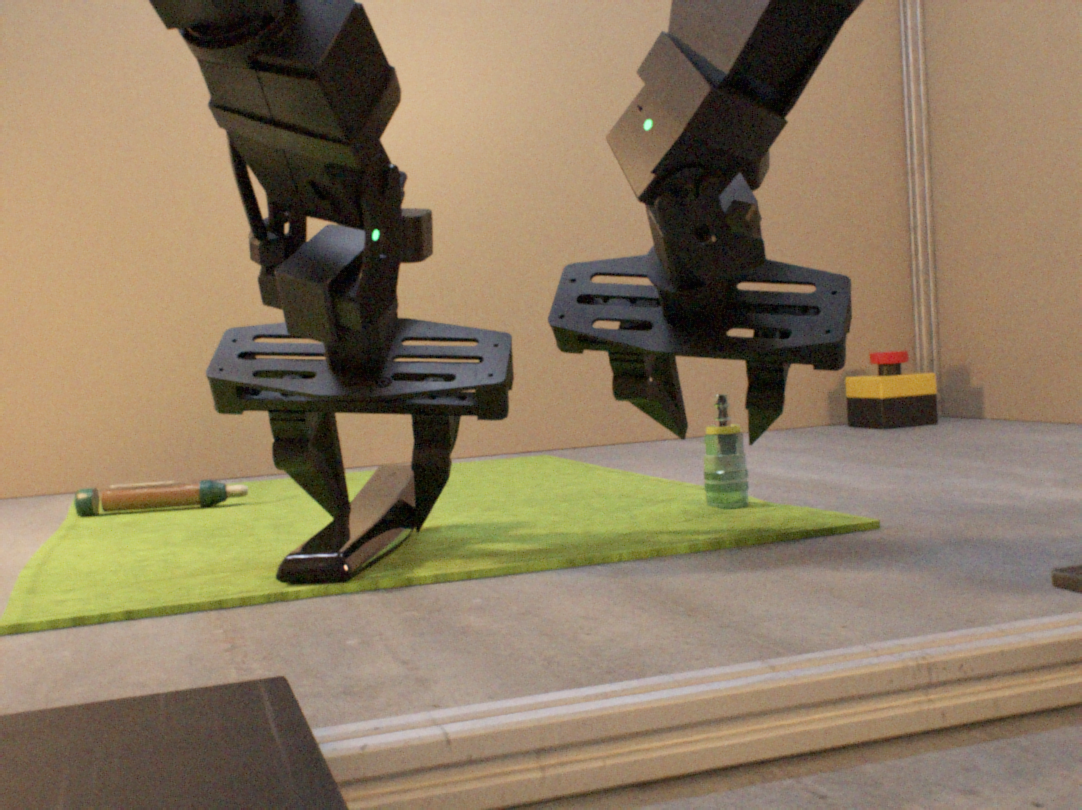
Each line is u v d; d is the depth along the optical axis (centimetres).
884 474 88.7
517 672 40.5
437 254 123.2
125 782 24.0
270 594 55.1
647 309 62.8
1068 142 118.0
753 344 60.0
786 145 134.9
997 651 32.4
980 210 130.9
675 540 62.6
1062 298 120.3
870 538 62.1
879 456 101.3
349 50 46.4
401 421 122.5
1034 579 49.9
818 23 49.3
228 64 46.6
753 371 62.5
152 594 56.6
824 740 30.8
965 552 56.7
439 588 55.9
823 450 109.3
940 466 91.5
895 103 139.0
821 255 136.6
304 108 47.2
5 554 75.8
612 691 30.4
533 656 42.5
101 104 113.1
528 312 126.3
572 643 44.0
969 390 134.9
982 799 27.3
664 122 51.6
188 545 71.7
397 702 37.9
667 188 52.3
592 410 128.8
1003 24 125.4
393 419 122.3
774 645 41.9
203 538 74.3
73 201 112.6
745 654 41.0
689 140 50.9
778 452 110.1
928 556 56.3
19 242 111.3
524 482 94.4
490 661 42.2
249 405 62.1
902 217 139.7
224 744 26.1
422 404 61.2
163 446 115.6
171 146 115.1
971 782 28.4
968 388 135.0
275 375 63.9
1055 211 120.3
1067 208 118.7
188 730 27.2
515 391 126.1
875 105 138.2
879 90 138.3
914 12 137.7
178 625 51.4
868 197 138.3
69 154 112.4
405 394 59.5
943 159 136.2
